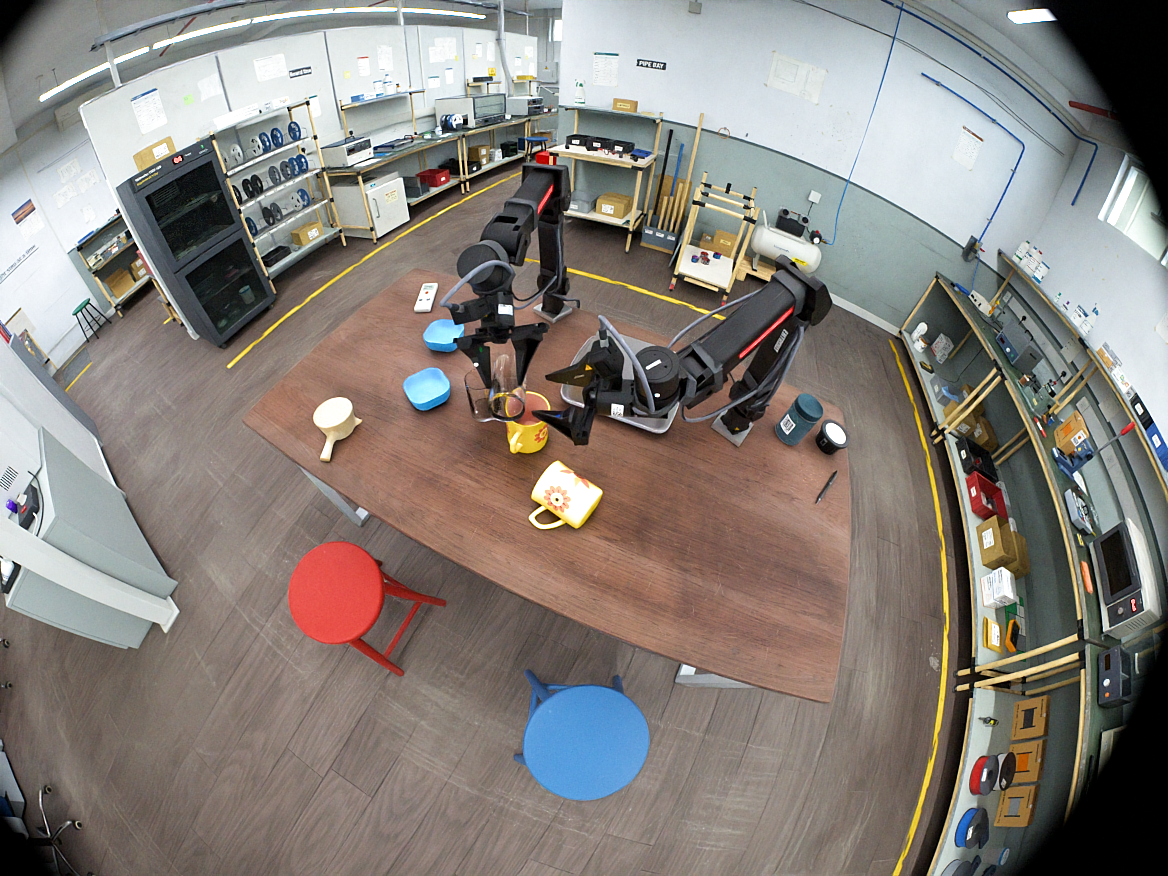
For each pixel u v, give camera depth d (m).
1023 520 1.048
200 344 2.186
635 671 1.097
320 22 3.051
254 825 0.603
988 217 1.235
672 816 0.757
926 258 1.839
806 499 0.696
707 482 0.727
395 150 2.669
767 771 0.811
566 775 0.594
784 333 0.543
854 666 0.999
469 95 3.547
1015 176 0.850
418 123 3.302
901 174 1.550
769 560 0.618
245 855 0.501
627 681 1.076
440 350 0.936
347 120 2.536
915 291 2.081
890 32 0.821
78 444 1.163
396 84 2.606
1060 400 0.864
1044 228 0.850
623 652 1.140
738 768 0.839
